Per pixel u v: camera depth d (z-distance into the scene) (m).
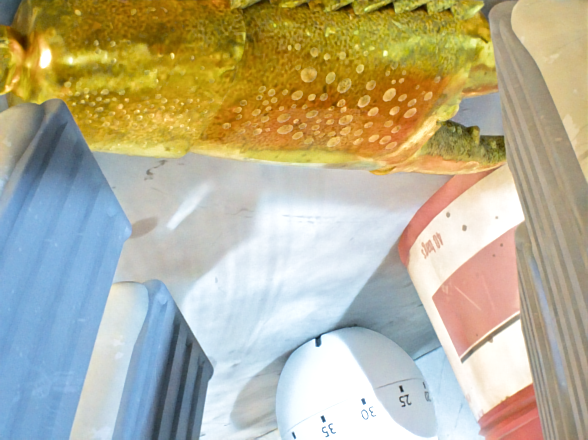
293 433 0.297
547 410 0.078
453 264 0.226
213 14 0.106
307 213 0.211
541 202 0.059
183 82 0.106
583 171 0.051
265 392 0.368
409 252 0.250
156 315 0.096
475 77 0.142
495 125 0.206
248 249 0.217
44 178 0.073
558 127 0.055
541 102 0.058
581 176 0.051
